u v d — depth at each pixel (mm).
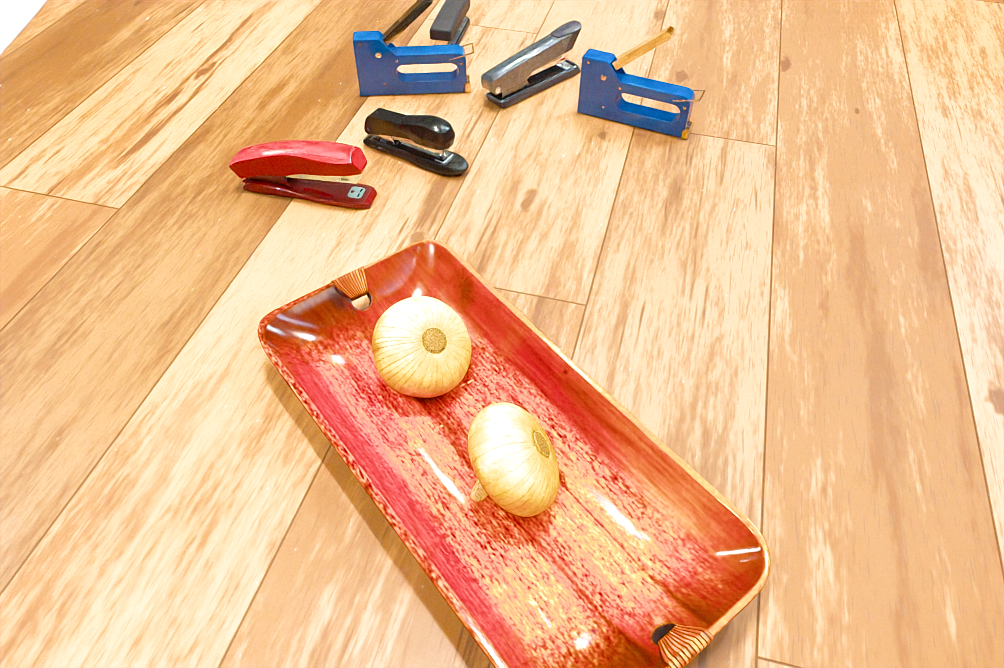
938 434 661
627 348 724
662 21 1187
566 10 1209
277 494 613
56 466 628
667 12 1209
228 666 522
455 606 507
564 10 1209
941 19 1204
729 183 904
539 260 807
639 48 910
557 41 1013
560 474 617
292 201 870
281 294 768
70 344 719
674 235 838
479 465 545
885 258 817
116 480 620
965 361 719
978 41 1156
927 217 865
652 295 774
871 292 781
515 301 765
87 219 844
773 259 813
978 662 530
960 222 860
